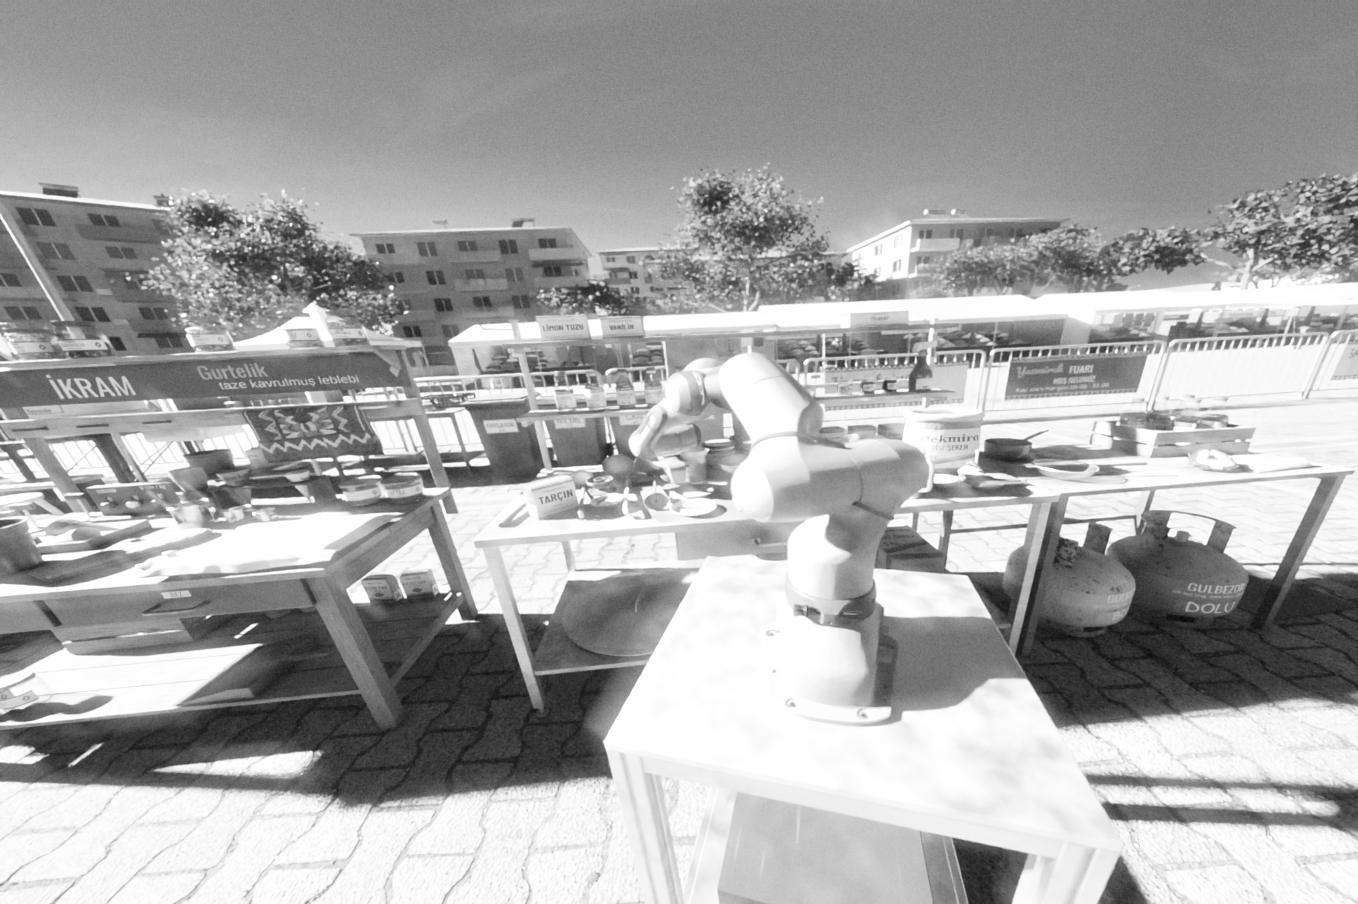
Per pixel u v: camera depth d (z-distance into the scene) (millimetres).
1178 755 1098
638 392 3767
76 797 1128
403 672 1352
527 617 1805
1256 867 865
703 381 699
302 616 1611
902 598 734
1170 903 818
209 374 1439
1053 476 1361
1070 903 420
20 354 1297
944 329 1523
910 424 1386
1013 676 557
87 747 1278
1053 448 1679
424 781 1125
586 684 1427
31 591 1012
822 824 799
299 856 967
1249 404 5545
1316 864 866
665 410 940
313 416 1415
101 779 1174
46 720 1181
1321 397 5796
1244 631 1521
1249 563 1942
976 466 1282
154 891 916
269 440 1433
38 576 1055
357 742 1250
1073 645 1494
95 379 1414
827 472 484
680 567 1802
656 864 567
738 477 501
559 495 1188
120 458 4253
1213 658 1406
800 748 473
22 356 1300
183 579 1034
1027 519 2509
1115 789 1024
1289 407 5249
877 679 553
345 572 1180
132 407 3853
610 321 1392
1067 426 4821
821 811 821
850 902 687
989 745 466
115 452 4221
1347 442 3714
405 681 1478
